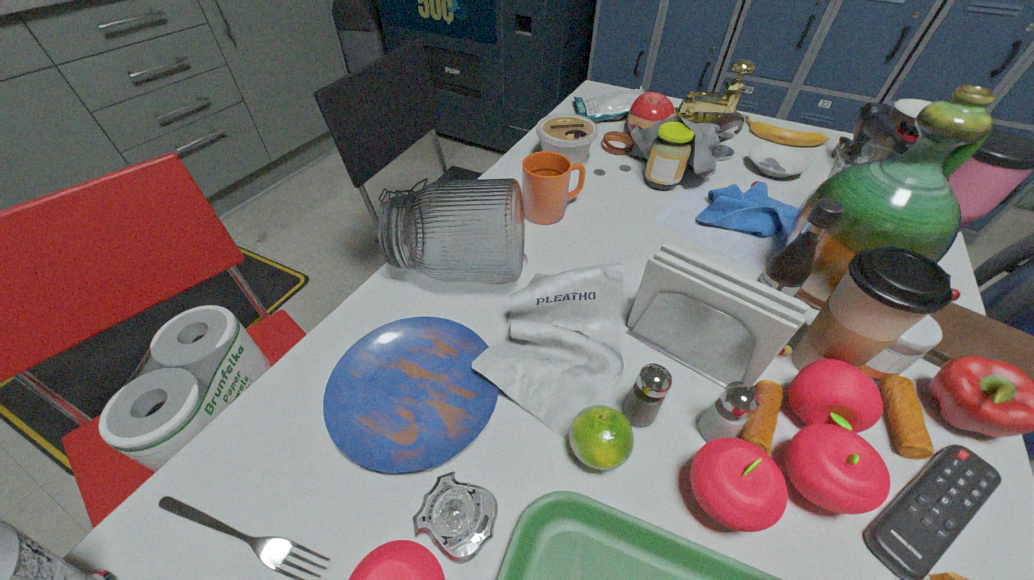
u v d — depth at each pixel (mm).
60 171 1351
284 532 397
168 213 732
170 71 1512
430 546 389
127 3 1350
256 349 703
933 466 425
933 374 517
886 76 1594
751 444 392
